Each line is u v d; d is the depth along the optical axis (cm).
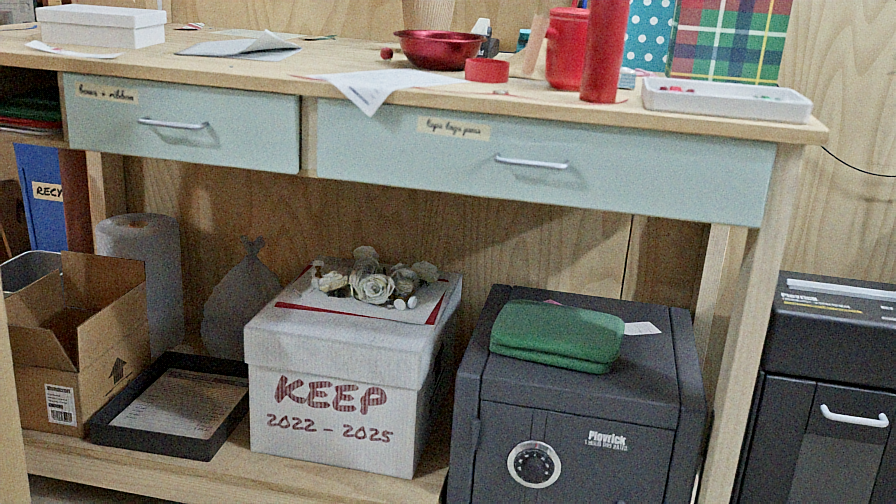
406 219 191.0
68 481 173.2
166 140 131.6
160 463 155.4
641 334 159.5
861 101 163.2
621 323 152.8
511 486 146.0
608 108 115.2
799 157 114.3
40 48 132.8
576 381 140.3
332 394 152.0
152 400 172.7
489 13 172.1
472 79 130.2
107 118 132.4
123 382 172.2
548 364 144.6
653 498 141.0
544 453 141.4
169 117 130.1
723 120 112.0
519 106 116.8
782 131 110.8
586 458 141.1
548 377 141.0
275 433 157.5
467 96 117.9
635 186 118.8
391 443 152.8
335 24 179.4
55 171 222.5
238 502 155.2
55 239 230.5
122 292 178.4
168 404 171.6
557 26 124.2
